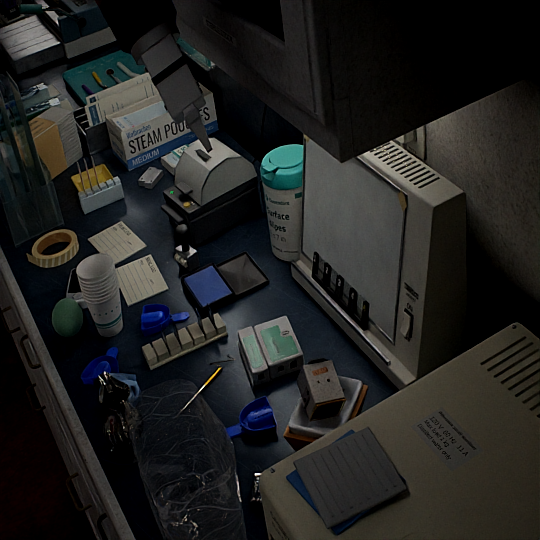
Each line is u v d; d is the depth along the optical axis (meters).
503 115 1.182
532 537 0.940
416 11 0.979
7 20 2.976
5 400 2.960
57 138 2.096
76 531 2.482
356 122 0.997
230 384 1.470
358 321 1.479
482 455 1.038
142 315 1.623
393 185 1.319
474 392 1.118
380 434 1.089
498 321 1.325
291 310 1.594
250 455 1.343
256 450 1.348
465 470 1.025
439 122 1.330
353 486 1.019
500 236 1.281
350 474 1.033
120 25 1.050
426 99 1.035
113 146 2.142
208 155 1.782
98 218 1.943
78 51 2.677
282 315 1.587
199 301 1.632
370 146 1.021
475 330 1.394
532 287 1.249
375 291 1.427
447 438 1.066
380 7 0.953
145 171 2.072
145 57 1.050
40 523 2.524
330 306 1.535
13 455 2.753
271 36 1.029
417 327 1.337
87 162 2.154
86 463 1.390
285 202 1.634
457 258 1.307
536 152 1.144
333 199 1.494
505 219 1.256
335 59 0.950
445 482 1.016
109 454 1.389
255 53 1.075
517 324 1.202
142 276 1.743
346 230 1.474
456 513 0.981
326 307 1.552
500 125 1.195
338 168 1.459
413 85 1.017
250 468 1.323
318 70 0.950
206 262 1.750
